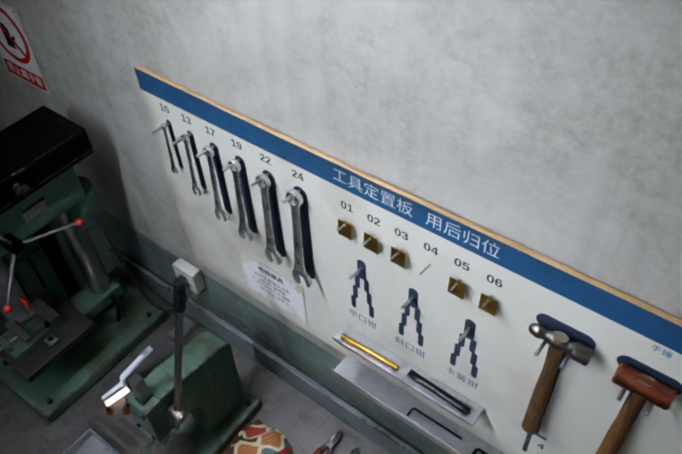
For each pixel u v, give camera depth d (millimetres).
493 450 1495
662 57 757
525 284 1104
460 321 1285
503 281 1134
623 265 974
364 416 1870
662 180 850
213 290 2033
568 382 1192
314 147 1266
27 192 1618
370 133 1141
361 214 1273
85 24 1527
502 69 897
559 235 1015
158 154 1699
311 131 1241
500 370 1302
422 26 937
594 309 1041
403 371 1494
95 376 2072
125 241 2256
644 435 1151
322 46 1086
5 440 1977
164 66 1425
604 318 1039
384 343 1527
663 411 1085
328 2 1020
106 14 1443
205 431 1924
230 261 1784
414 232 1204
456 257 1173
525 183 994
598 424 1212
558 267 1037
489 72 913
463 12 882
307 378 1960
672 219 876
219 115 1375
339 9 1014
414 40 960
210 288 2038
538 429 1310
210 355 1736
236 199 1498
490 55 896
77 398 2050
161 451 1874
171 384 1662
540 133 922
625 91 809
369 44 1019
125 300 2248
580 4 778
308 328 1734
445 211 1130
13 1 1682
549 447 1360
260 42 1178
